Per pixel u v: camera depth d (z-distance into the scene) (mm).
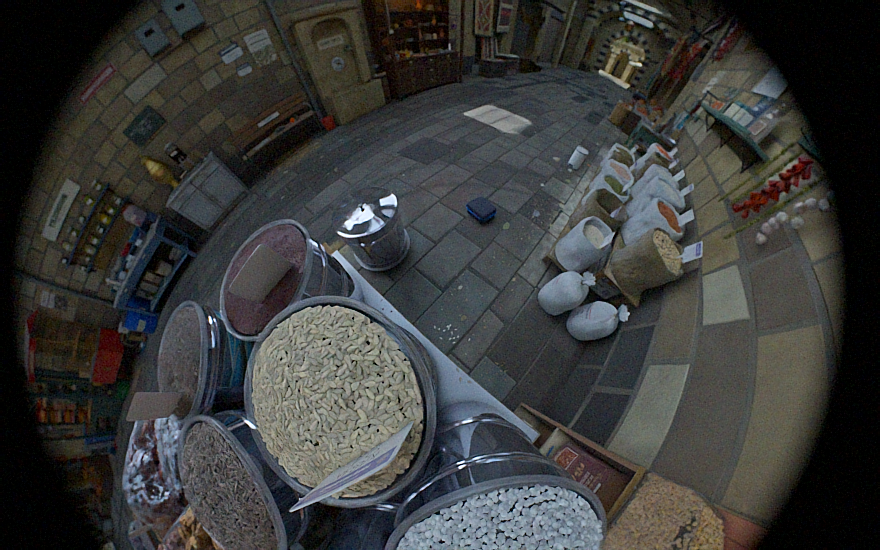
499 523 153
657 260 593
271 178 2186
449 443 383
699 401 245
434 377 519
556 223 1525
